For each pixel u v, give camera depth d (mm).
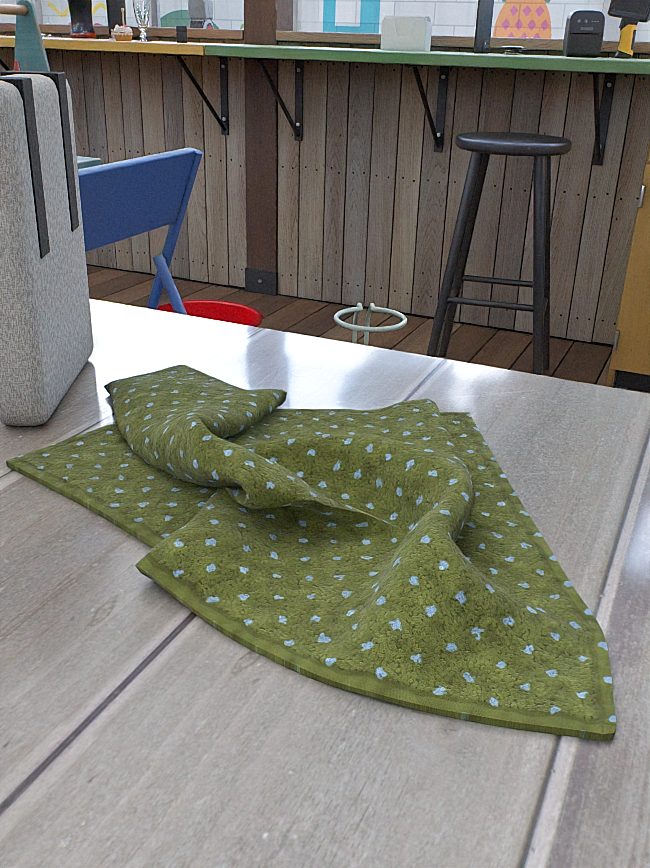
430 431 618
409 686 386
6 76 602
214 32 3287
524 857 314
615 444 639
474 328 3284
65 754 353
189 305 3019
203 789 338
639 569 488
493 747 363
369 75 3122
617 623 442
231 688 391
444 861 312
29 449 605
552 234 3060
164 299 3523
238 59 3308
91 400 687
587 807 336
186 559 457
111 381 698
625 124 2832
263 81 3286
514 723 371
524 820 329
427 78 3045
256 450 556
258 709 379
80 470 569
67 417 656
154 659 407
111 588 458
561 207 3013
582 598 461
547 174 2575
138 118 3584
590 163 2921
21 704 378
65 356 675
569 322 3151
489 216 3129
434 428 621
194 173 1633
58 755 352
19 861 307
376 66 3098
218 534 472
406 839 320
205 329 858
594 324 3127
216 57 3341
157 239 3771
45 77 634
